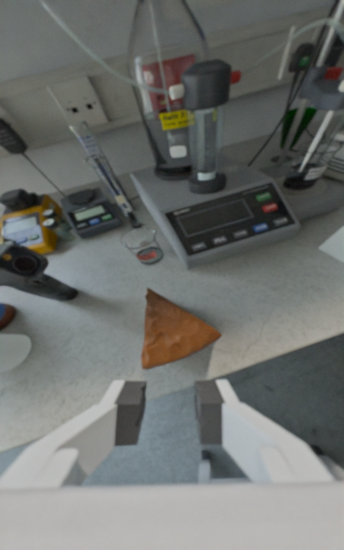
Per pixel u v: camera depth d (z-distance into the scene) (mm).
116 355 219
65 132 404
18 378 219
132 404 60
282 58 404
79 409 189
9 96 334
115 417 59
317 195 282
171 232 251
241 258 285
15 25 296
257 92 486
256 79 424
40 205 387
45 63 339
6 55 319
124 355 217
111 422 58
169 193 278
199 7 334
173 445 745
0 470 775
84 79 338
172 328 170
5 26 294
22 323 268
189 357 205
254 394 810
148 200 280
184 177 293
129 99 387
